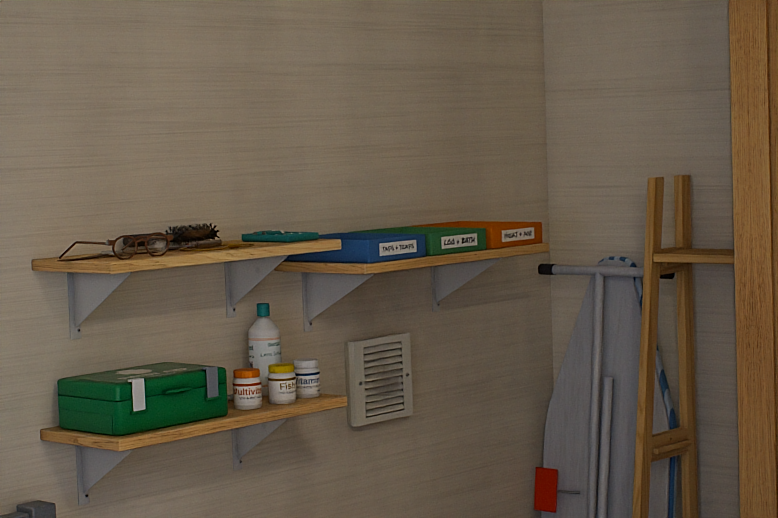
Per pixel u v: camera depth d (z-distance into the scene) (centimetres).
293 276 366.5
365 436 383.4
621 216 415.2
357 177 379.9
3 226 313.8
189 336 346.1
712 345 401.6
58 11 321.6
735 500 400.7
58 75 321.9
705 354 403.0
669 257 386.1
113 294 332.2
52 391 322.4
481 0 408.9
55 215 322.0
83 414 314.6
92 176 328.0
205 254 319.2
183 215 344.3
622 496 409.7
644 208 410.9
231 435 354.7
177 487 344.6
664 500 402.2
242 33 354.7
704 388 403.8
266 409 333.6
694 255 381.9
